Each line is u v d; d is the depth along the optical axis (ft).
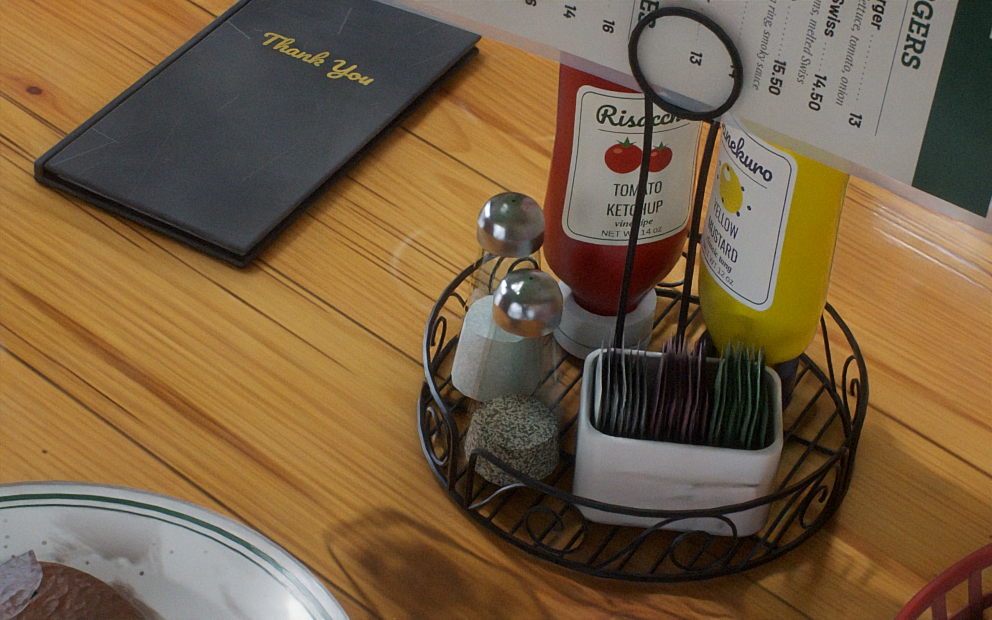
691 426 3.609
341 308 4.066
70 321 3.995
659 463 3.612
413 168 4.363
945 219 4.360
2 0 4.657
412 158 4.384
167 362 3.938
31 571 3.393
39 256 4.111
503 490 3.631
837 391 4.000
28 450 3.769
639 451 3.600
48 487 3.602
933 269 4.252
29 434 3.795
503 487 3.631
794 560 3.708
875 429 3.938
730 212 3.682
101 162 4.238
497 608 3.591
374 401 3.904
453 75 4.573
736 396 3.600
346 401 3.899
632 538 3.718
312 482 3.759
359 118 4.386
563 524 3.608
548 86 4.578
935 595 3.433
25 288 4.048
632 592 3.636
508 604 3.600
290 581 3.502
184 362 3.941
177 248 4.152
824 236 3.641
